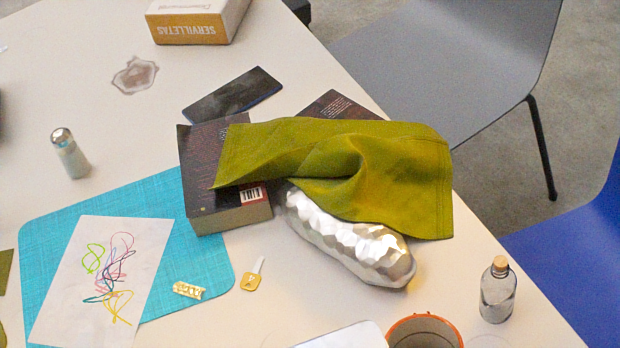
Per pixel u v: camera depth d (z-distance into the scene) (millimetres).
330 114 993
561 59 2145
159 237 938
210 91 1130
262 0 1283
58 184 1043
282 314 832
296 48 1169
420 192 906
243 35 1218
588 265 1144
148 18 1194
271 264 883
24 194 1041
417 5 1674
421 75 1529
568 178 1829
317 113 999
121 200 996
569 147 1900
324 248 851
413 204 895
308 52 1157
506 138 1960
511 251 1185
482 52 1540
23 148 1115
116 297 881
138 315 858
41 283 916
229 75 1149
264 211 919
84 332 852
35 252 955
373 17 2434
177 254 914
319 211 857
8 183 1064
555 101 2026
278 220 929
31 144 1118
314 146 905
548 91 2059
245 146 974
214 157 971
